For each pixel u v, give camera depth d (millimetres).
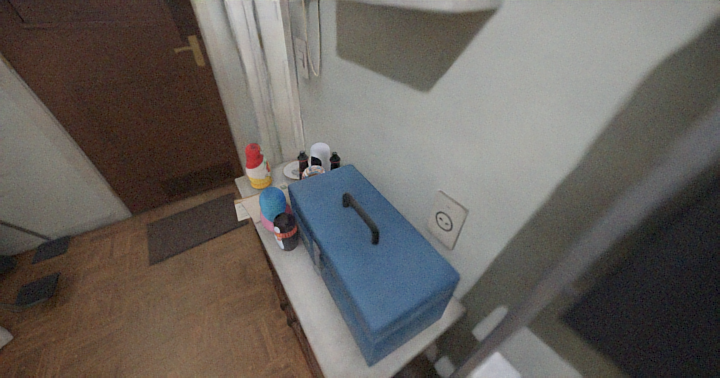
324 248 515
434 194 555
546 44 307
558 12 290
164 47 1503
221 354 1206
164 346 1236
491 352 366
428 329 547
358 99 682
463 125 438
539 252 398
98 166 1633
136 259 1607
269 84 1797
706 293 204
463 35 386
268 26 1596
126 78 1479
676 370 227
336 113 813
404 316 420
